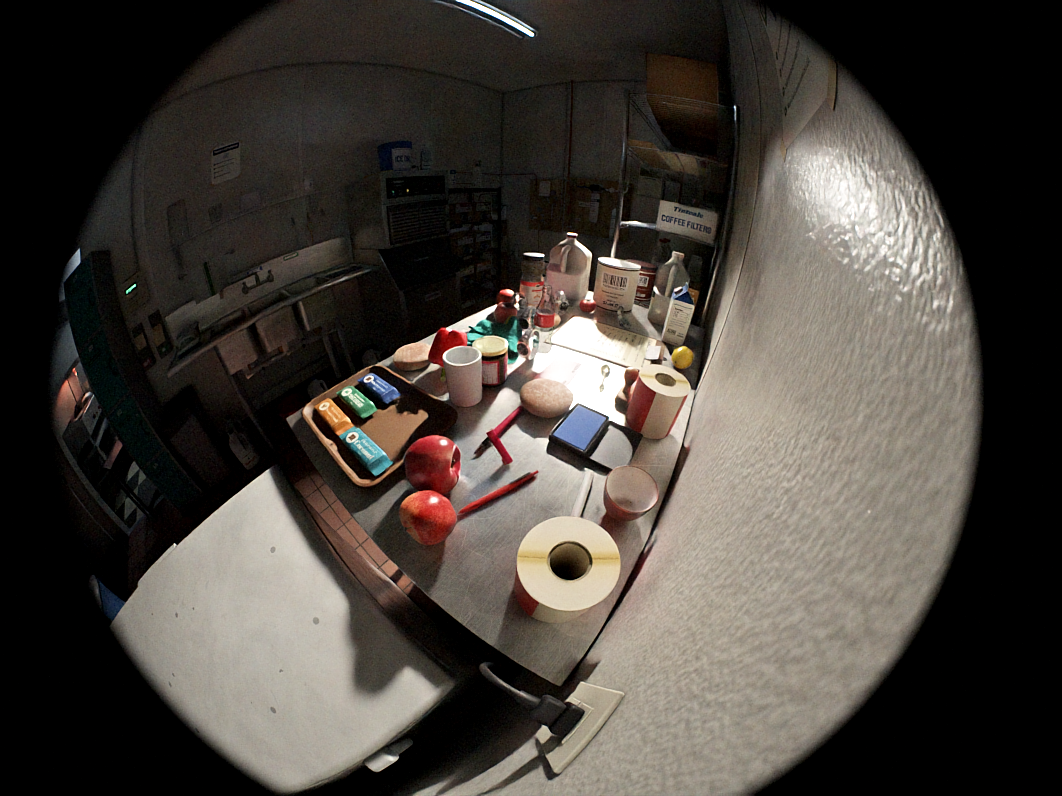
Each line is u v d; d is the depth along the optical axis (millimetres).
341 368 2065
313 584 303
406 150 1383
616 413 558
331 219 1592
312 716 130
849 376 60
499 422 533
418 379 634
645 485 375
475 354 552
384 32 566
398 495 400
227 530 324
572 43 892
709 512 181
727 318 472
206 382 1215
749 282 318
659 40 595
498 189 2270
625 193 2112
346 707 163
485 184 2605
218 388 1315
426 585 297
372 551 1103
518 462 461
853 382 56
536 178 2483
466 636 849
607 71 1260
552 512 389
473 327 809
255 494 404
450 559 328
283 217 1279
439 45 896
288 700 135
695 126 753
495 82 1703
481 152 2322
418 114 1577
